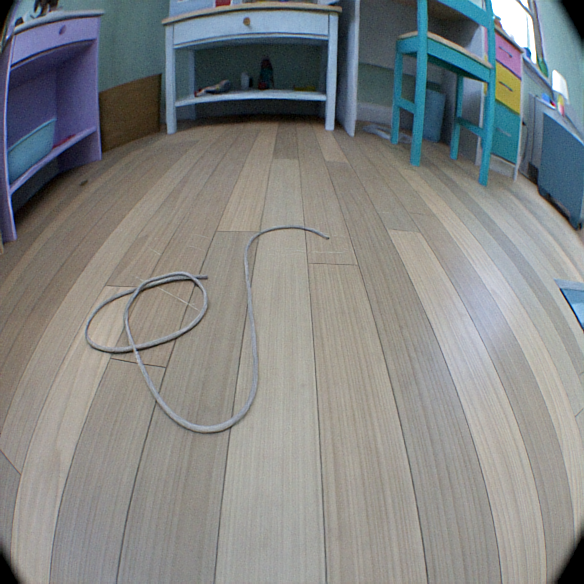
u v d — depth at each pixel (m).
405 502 0.201
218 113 1.672
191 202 0.631
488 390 0.276
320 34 1.116
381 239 0.527
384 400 0.280
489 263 0.492
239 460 0.234
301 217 0.577
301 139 1.115
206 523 0.190
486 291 0.421
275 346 0.333
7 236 0.545
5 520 0.086
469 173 1.050
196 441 0.243
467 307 0.389
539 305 0.393
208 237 0.511
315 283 0.421
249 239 0.497
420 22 0.721
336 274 0.439
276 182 0.724
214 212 0.590
